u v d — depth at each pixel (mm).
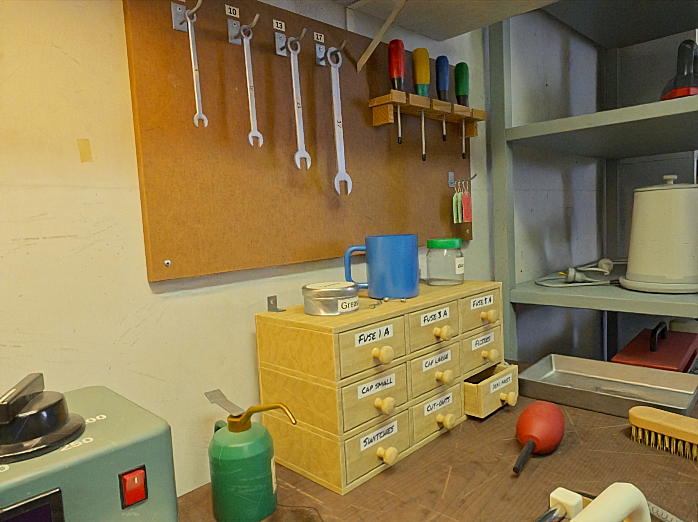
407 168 902
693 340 1132
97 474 356
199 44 603
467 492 567
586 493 553
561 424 644
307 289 628
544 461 627
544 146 1212
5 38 474
